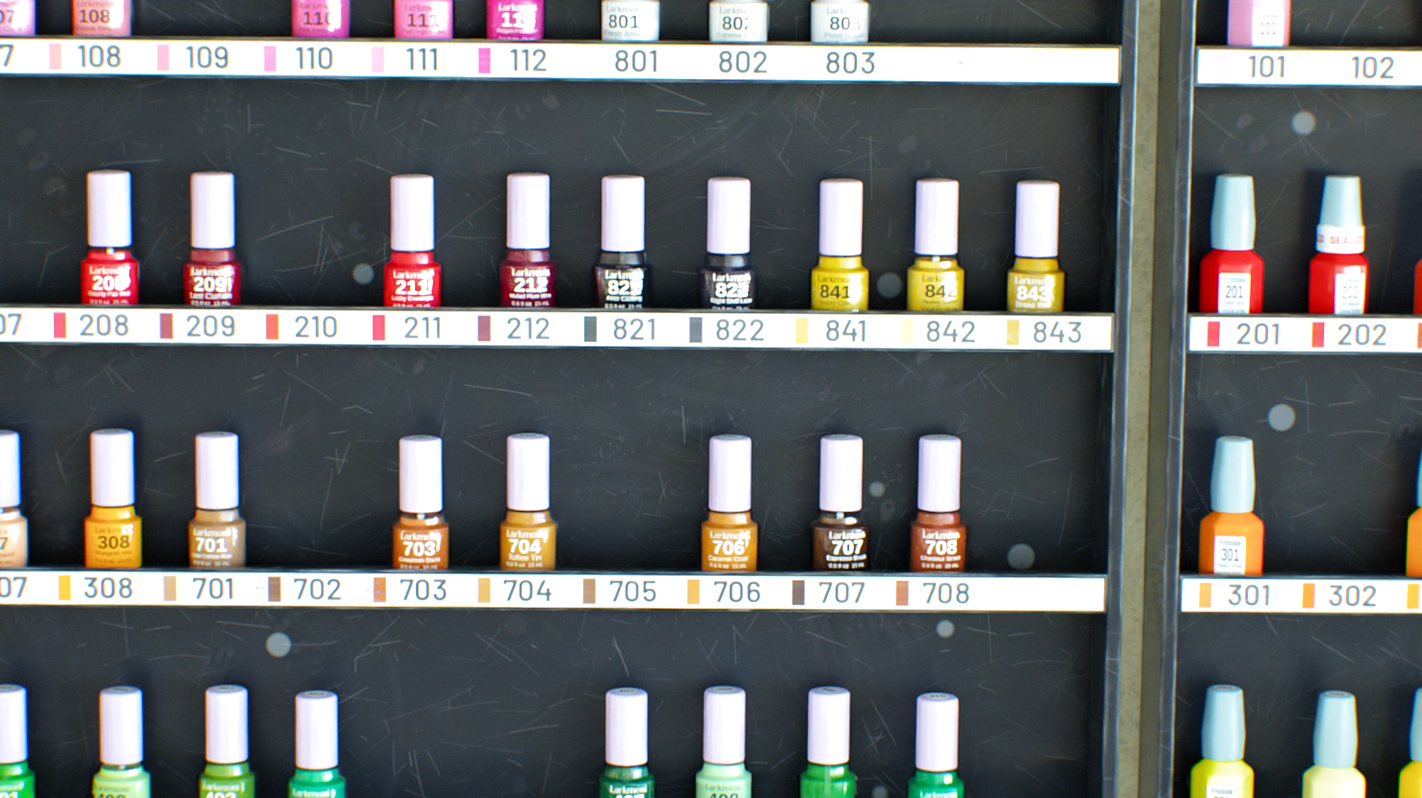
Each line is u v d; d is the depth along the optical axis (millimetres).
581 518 1984
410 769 2005
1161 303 1937
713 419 1977
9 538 1936
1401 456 1986
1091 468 1984
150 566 1978
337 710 1999
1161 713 1935
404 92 1947
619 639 1995
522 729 2002
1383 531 1992
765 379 1974
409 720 2000
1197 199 1962
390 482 1980
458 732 2002
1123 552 1922
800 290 1967
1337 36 1950
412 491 1931
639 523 1985
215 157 1951
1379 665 2004
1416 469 1987
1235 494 1935
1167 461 1915
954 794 1957
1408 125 1958
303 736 1949
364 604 1919
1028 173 1959
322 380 1971
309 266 1961
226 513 1939
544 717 2001
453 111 1949
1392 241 1968
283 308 1895
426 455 1928
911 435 1980
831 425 1979
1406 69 1884
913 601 1923
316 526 1983
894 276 1966
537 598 1920
